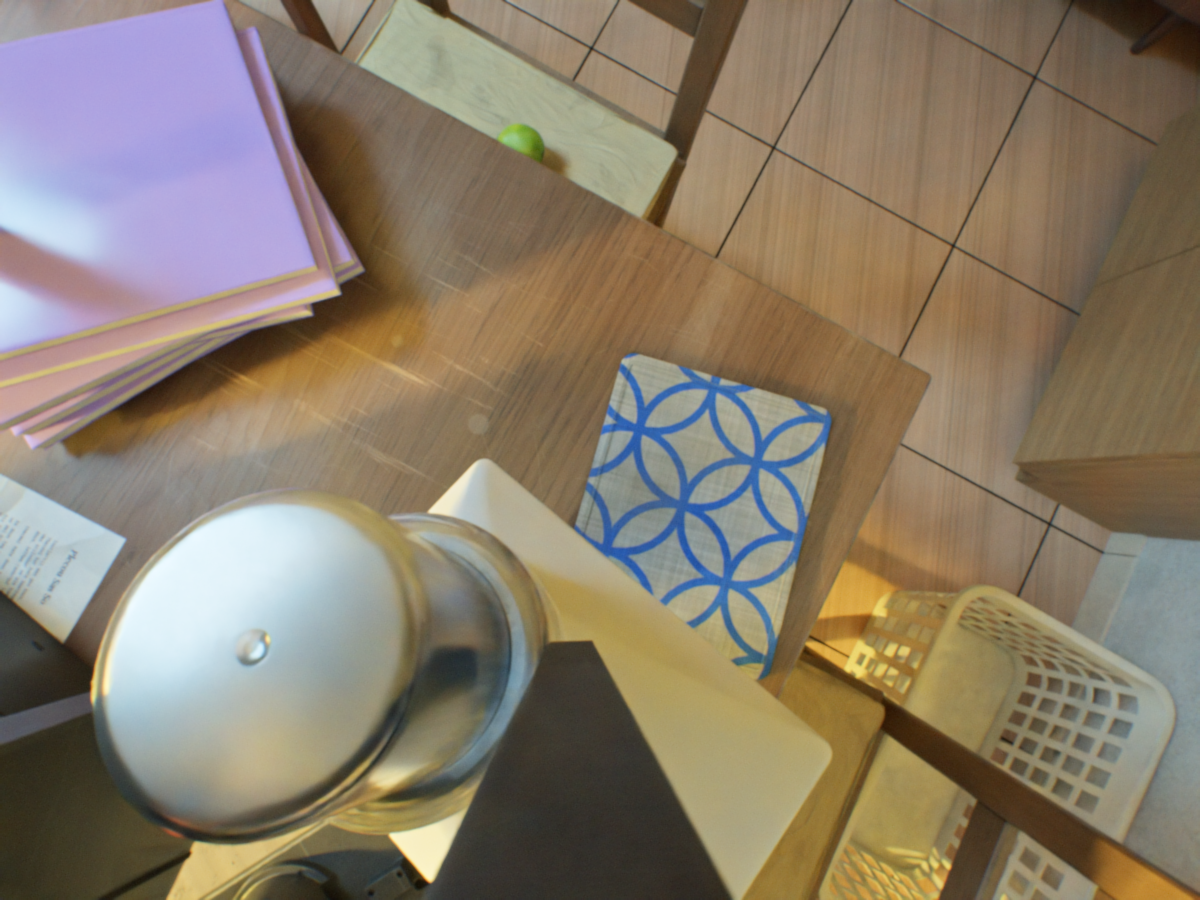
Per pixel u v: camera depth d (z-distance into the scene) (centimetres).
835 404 41.6
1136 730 94.8
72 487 38.1
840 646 116.7
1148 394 92.4
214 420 38.9
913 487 119.9
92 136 32.7
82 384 34.2
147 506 38.3
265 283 33.9
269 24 41.1
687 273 41.6
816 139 124.0
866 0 127.0
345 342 39.8
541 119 72.0
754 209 122.1
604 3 123.4
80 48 33.1
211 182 33.3
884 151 124.8
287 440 39.1
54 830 5.9
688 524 40.0
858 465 41.4
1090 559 121.1
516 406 40.2
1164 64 130.2
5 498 37.8
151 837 7.1
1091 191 127.0
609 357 40.8
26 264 31.6
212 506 38.5
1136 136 128.6
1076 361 111.2
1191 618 100.5
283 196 33.8
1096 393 102.6
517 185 41.3
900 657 117.0
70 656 36.9
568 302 40.9
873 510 119.1
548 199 41.4
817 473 40.8
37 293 31.5
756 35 124.9
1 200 31.7
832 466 41.2
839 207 123.3
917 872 112.9
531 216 41.2
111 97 33.1
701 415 40.6
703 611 39.7
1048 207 126.1
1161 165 116.3
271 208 33.7
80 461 38.3
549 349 40.6
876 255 123.0
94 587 37.7
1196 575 103.2
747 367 41.4
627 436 40.2
